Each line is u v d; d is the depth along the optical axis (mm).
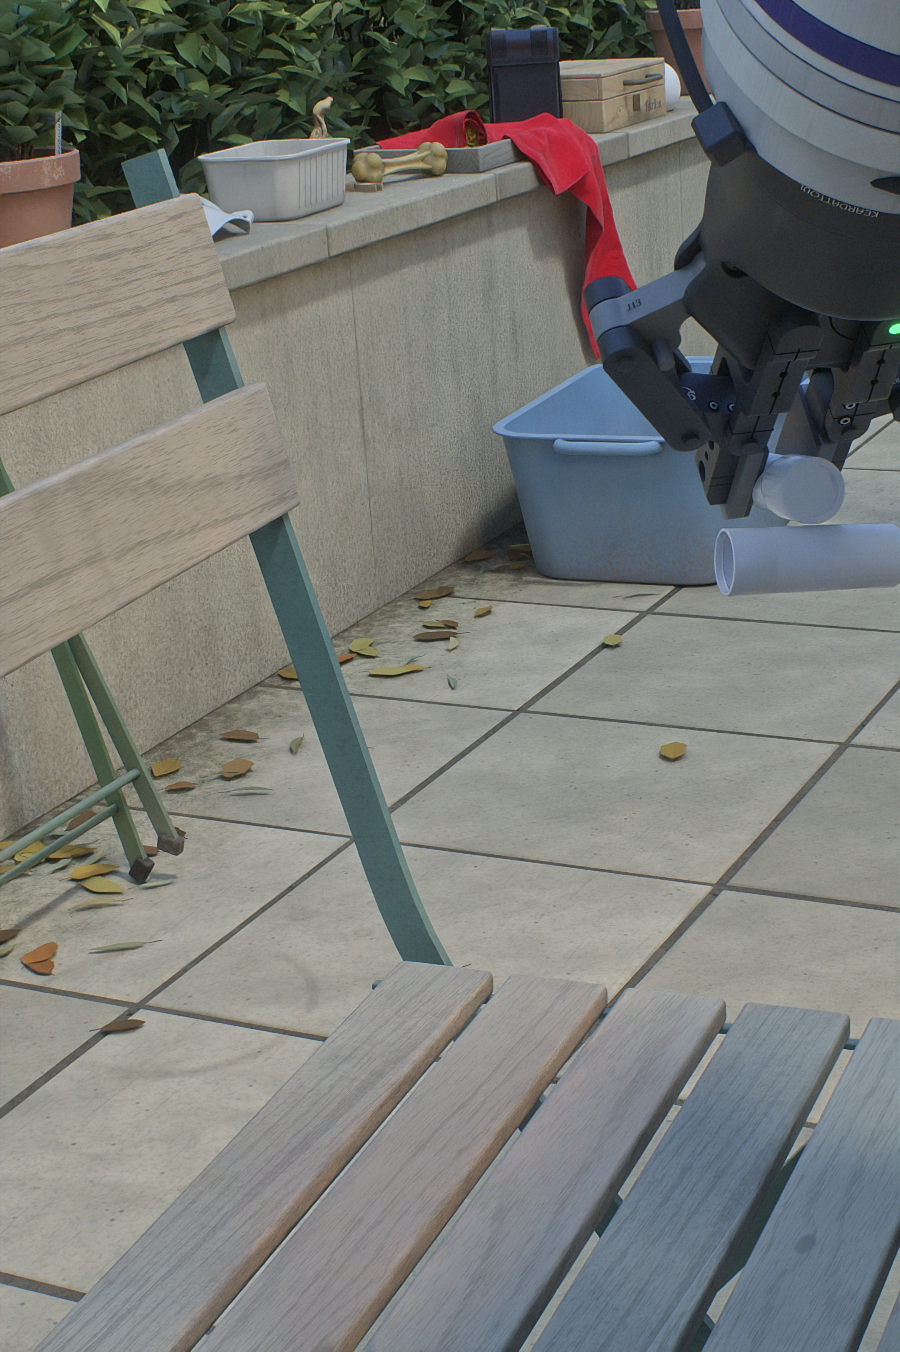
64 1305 1655
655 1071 968
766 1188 887
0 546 856
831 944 2127
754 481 678
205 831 2491
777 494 657
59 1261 1710
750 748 2616
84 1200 1789
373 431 3162
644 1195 877
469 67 4144
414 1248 858
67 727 2588
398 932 1103
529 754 2645
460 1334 800
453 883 2314
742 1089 949
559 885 2292
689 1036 995
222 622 2859
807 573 659
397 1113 950
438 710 2812
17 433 2461
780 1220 854
